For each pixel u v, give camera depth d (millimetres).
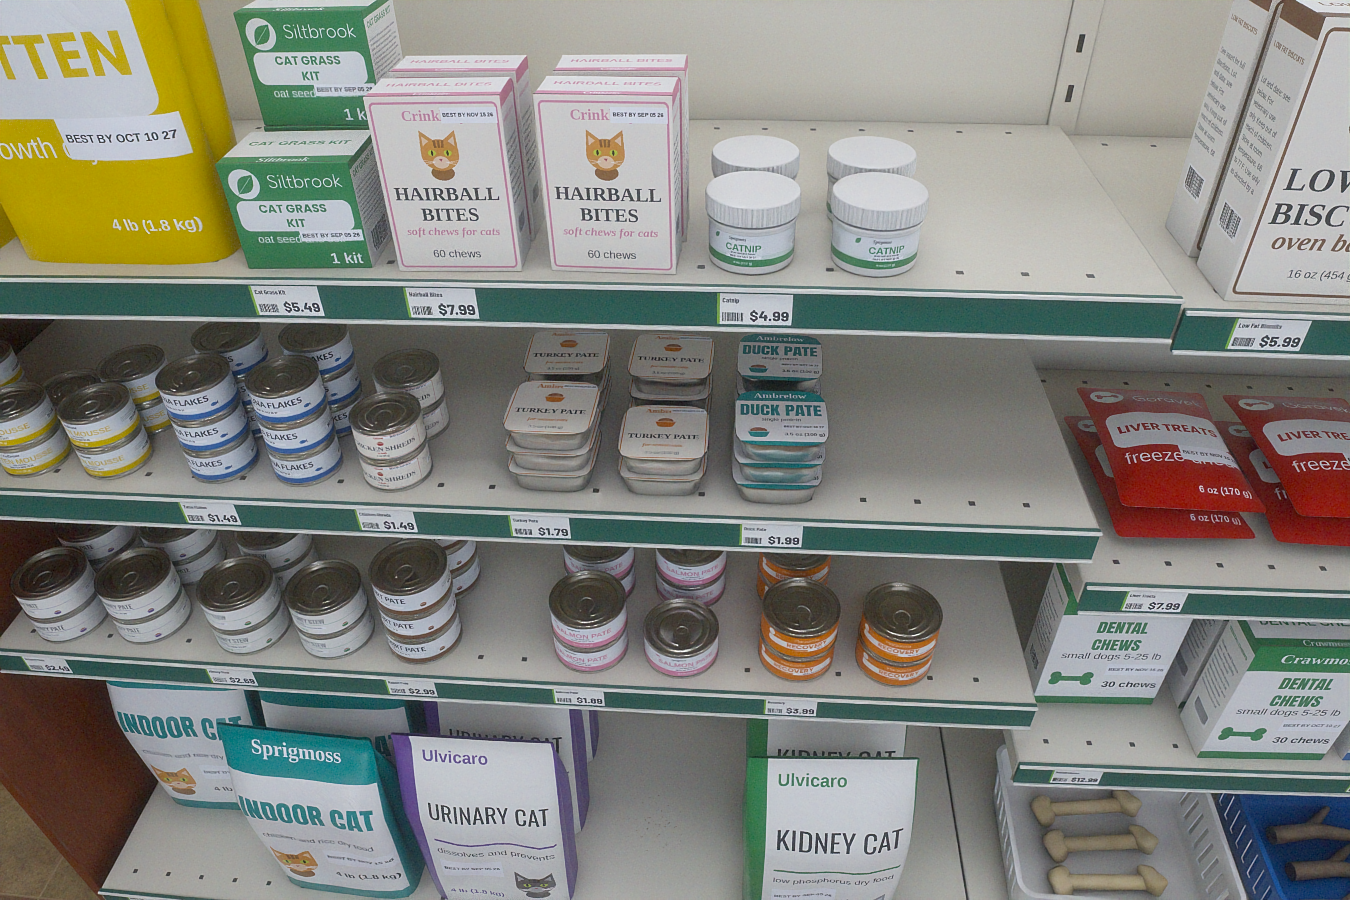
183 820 1383
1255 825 1240
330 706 1224
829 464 931
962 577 1162
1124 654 1082
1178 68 947
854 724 1181
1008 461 929
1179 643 1066
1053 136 965
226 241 777
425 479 922
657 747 1475
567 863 1229
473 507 887
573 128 674
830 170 783
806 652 1010
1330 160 643
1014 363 1066
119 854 1341
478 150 687
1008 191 857
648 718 1518
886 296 715
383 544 1226
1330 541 901
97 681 1318
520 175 736
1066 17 927
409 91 674
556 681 1050
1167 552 924
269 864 1329
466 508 886
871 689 1033
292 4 729
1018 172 892
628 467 883
